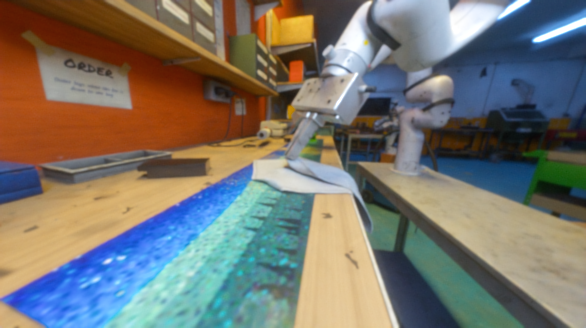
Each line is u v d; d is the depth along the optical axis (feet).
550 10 9.807
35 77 1.086
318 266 0.397
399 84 17.499
